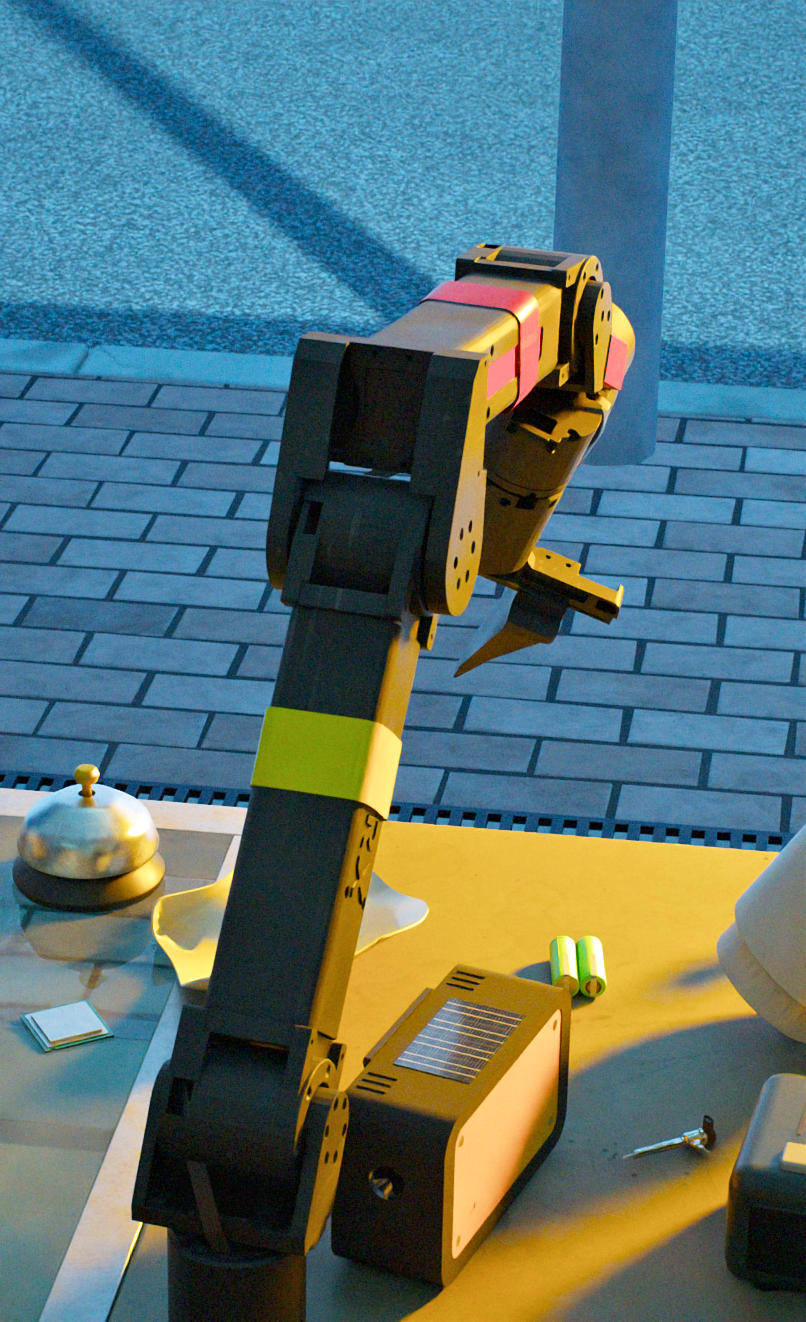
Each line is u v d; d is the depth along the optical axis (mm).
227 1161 1423
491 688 4241
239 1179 1432
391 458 1495
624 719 4169
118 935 3648
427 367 1476
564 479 1743
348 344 1482
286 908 1439
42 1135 3278
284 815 1450
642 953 1789
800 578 4587
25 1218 3147
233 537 4684
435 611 1481
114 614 4434
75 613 4434
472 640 1855
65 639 4356
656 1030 1717
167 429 5069
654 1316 1491
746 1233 1491
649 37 4693
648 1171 1597
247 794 3955
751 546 4684
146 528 4711
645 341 4895
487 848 1896
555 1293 1506
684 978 1766
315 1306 1494
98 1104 3331
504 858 1885
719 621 4450
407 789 3977
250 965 1437
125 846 1817
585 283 1677
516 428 1710
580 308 1674
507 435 1721
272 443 5023
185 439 5030
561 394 1736
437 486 1461
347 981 1466
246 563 4599
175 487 4855
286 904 1440
